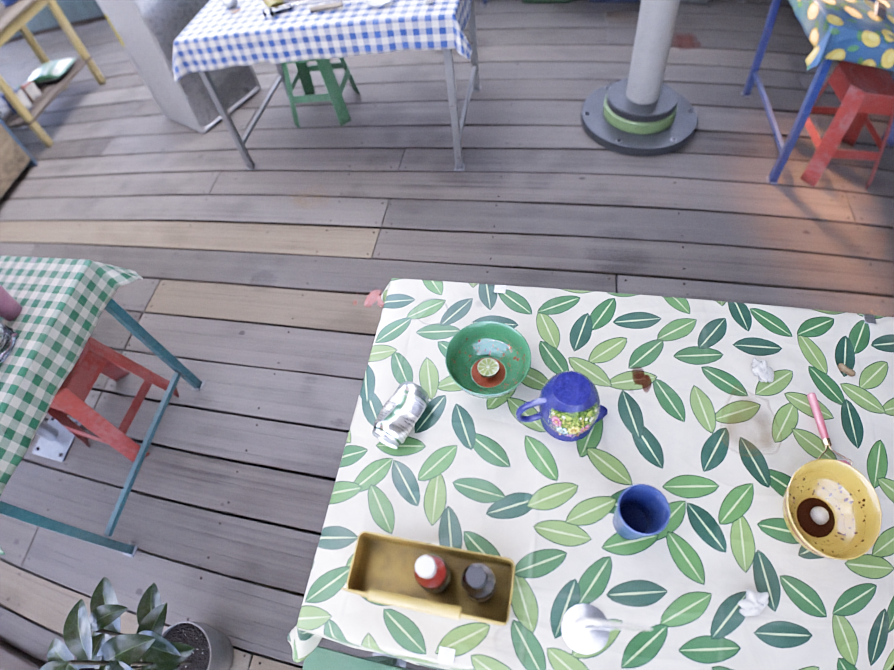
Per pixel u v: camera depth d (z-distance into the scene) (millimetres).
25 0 2895
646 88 2141
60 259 1394
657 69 2060
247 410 1880
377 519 866
